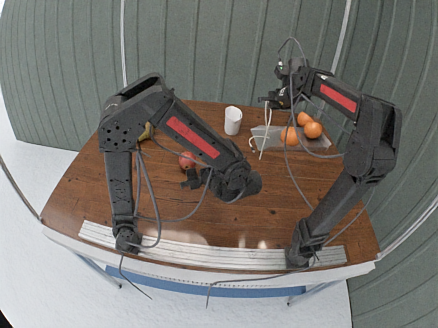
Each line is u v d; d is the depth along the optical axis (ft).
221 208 2.123
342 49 4.031
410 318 1.336
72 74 4.587
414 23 2.076
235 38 4.161
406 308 1.626
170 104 0.905
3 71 3.816
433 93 2.064
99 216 1.795
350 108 0.968
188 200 2.152
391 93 3.357
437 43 1.596
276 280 1.554
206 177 1.703
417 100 2.552
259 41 4.148
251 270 1.616
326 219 1.171
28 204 1.328
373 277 3.050
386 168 0.822
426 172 2.300
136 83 0.928
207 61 4.547
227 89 5.000
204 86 4.969
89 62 4.413
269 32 4.013
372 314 2.471
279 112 3.975
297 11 3.583
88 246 1.514
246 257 1.655
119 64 4.537
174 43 4.253
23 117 5.460
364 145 0.807
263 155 2.877
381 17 3.193
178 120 0.979
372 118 0.745
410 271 2.042
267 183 2.471
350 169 0.909
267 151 2.957
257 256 1.666
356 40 3.800
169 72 4.734
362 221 2.085
